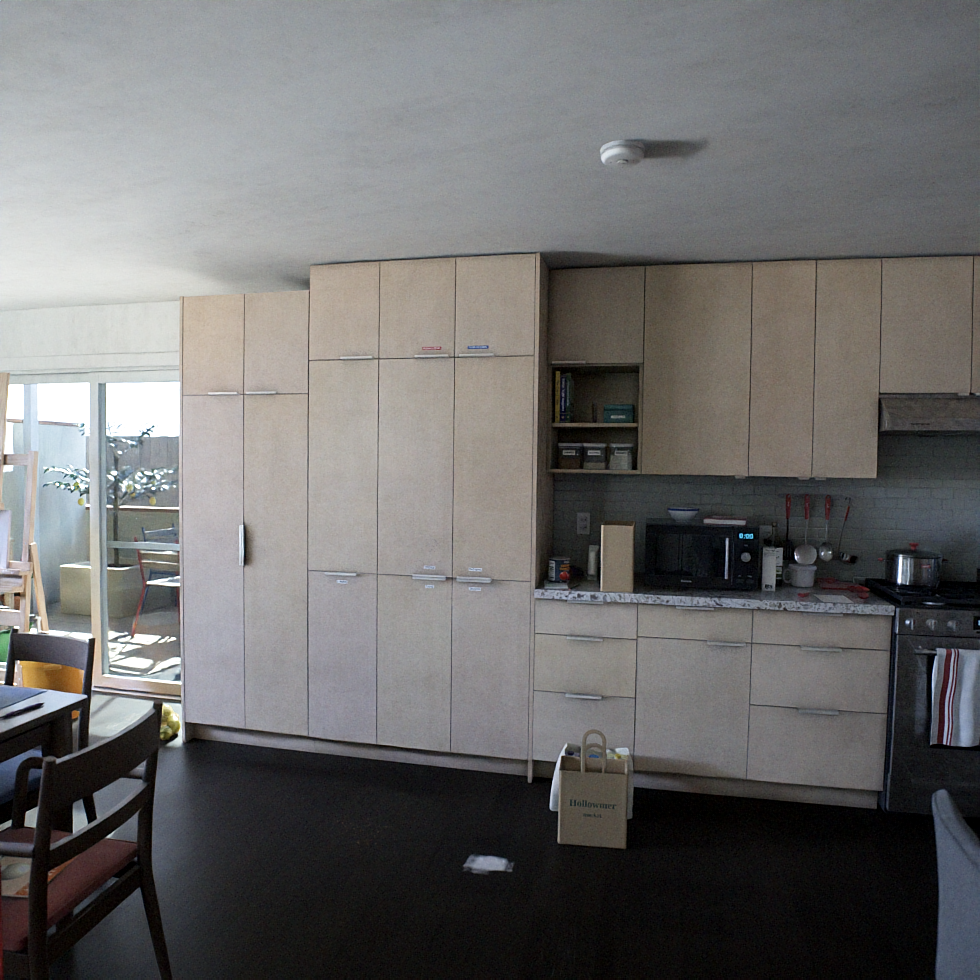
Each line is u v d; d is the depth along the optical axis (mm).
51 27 1525
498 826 2889
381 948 2133
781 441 3270
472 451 3298
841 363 3203
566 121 1975
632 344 3400
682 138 2064
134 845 1846
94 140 2097
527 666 3278
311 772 3366
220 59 1668
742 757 3085
